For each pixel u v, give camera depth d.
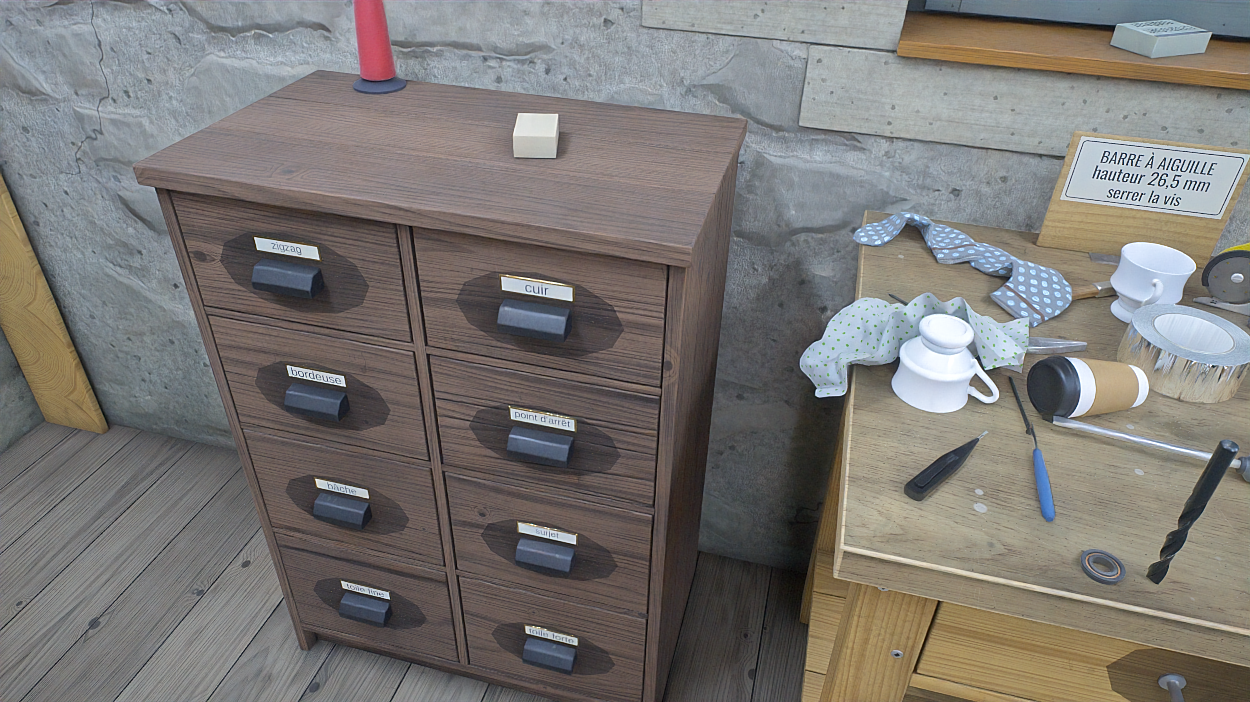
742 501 1.749
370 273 1.071
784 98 1.275
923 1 1.309
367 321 1.117
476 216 0.965
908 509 0.765
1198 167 1.089
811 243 1.394
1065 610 0.699
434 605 1.435
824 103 1.259
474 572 1.357
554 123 1.126
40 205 1.795
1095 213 1.154
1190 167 1.092
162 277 1.821
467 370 1.120
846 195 1.333
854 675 0.858
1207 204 1.111
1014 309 1.034
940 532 0.743
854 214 1.347
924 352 0.870
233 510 1.922
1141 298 1.001
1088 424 0.841
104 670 1.580
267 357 1.204
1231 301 1.060
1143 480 0.805
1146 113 1.157
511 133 1.177
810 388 1.552
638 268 0.966
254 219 1.071
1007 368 0.951
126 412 2.115
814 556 1.603
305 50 1.435
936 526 0.748
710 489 1.754
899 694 0.856
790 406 1.586
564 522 1.236
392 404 1.192
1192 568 0.717
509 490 1.228
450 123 1.202
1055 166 1.230
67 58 1.569
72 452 2.064
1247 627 0.668
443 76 1.397
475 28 1.338
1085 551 0.719
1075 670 0.781
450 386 1.144
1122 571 0.702
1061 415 0.854
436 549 1.349
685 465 1.285
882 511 0.762
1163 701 0.775
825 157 1.309
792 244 1.403
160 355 1.963
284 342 1.179
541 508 1.232
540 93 1.370
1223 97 1.123
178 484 1.985
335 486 1.324
